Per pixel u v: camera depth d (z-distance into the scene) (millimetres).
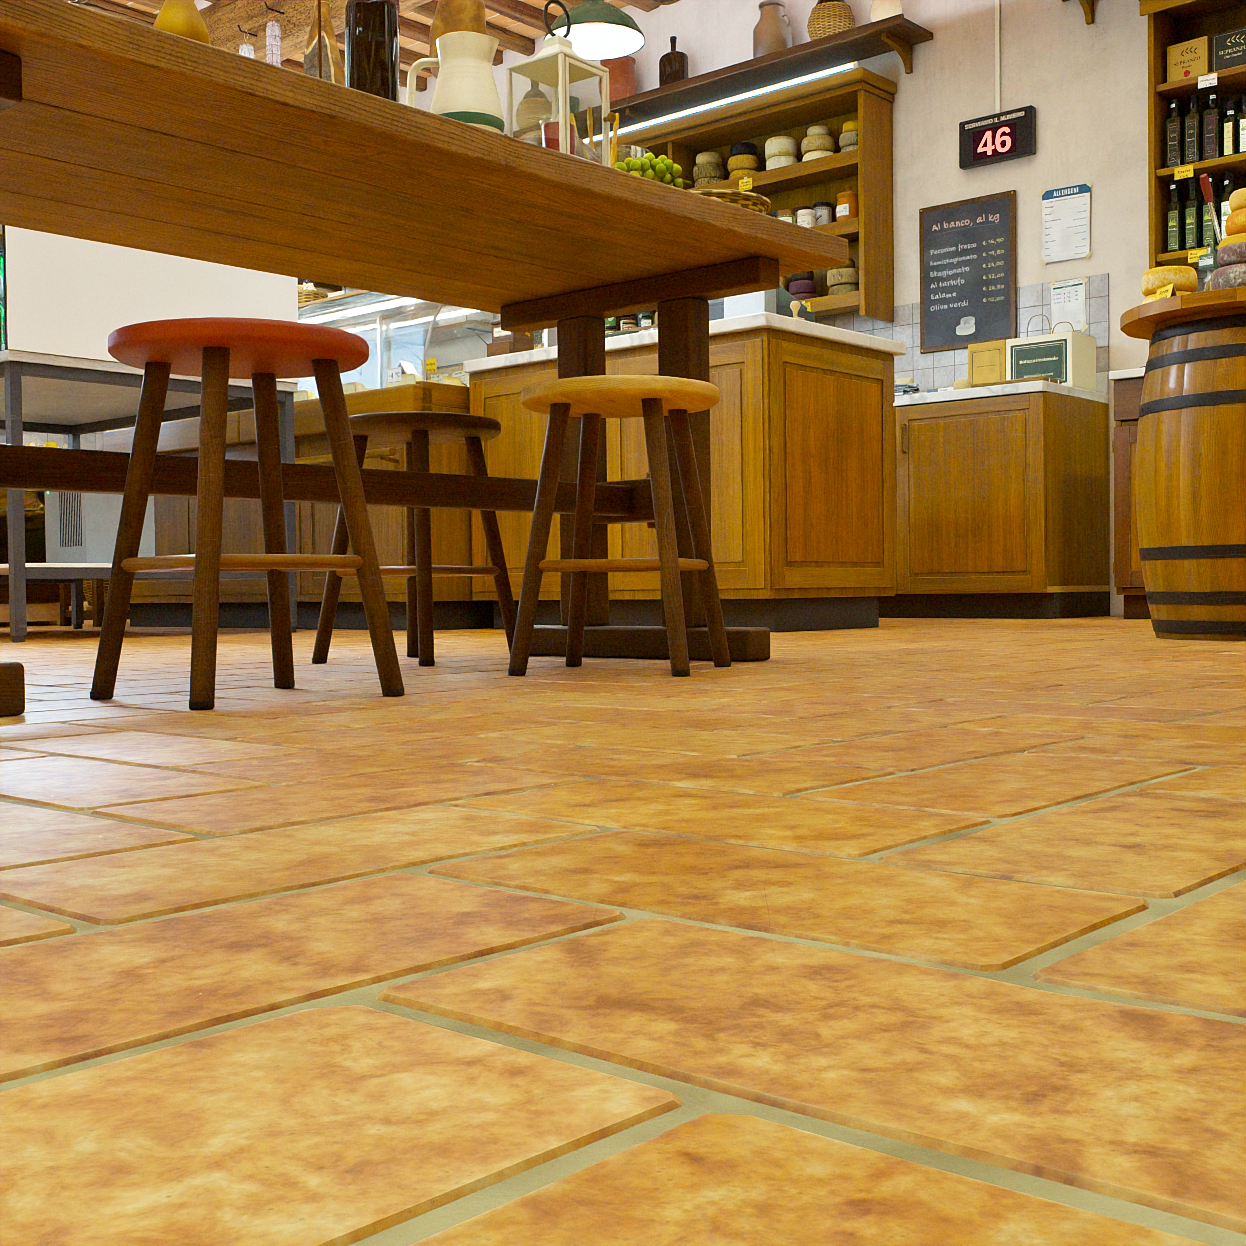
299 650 3441
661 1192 325
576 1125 366
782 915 597
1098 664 2426
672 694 1858
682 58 7281
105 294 4479
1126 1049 419
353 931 578
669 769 1083
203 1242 302
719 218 2408
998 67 6318
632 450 4625
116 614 1882
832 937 559
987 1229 304
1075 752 1161
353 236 2437
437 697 1852
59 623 6707
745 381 4335
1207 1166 335
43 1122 372
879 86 6550
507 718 1535
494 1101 384
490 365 5000
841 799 922
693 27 7420
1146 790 950
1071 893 632
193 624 1712
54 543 4784
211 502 1732
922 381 6605
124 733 1422
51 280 4350
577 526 2513
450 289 2874
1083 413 5864
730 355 4363
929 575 5946
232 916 608
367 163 2024
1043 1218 309
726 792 960
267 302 4918
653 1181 331
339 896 645
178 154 1972
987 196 6359
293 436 5019
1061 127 6155
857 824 824
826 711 1572
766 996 478
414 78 2220
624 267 2697
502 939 561
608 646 2862
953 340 6482
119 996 488
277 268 2670
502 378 4999
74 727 1490
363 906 624
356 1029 448
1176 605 3411
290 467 2239
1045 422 5620
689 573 2732
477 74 2170
